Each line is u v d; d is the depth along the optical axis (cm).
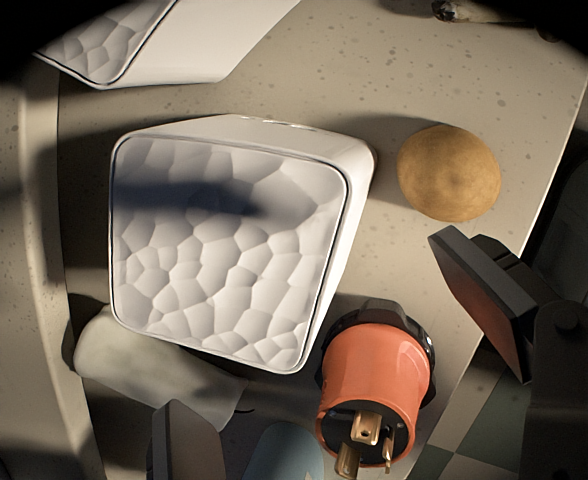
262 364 17.1
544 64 11.0
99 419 37.0
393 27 11.8
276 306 15.1
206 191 12.1
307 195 11.8
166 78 11.3
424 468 111.8
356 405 20.2
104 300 27.1
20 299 20.5
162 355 25.7
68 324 24.5
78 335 30.0
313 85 14.9
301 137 13.1
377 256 21.3
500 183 15.2
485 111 14.0
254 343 16.3
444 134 13.9
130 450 39.3
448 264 8.9
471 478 110.4
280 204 12.2
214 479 11.3
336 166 10.9
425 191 15.4
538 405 5.8
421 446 30.6
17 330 22.4
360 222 20.1
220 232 13.3
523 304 6.8
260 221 12.7
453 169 14.1
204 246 13.7
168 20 7.5
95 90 15.6
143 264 14.7
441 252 8.8
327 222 12.3
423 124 15.4
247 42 12.7
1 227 16.9
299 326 15.4
